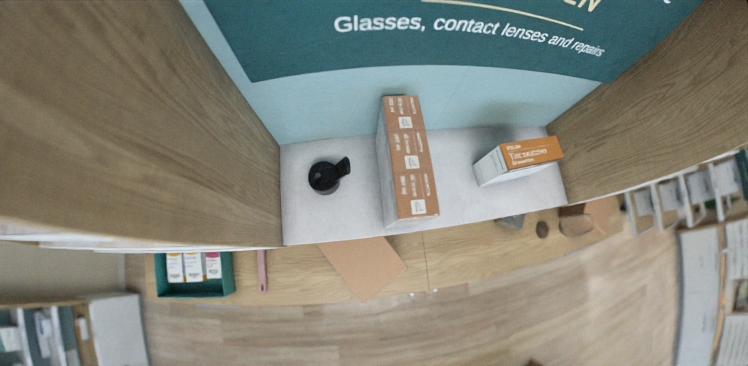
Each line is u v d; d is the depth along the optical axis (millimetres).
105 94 103
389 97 375
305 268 726
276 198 489
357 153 543
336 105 422
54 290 780
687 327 1008
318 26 218
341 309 1508
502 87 392
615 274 1490
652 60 206
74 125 80
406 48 262
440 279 714
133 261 1556
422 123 363
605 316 1394
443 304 1508
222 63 273
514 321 1453
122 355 1033
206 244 222
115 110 113
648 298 1380
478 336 1438
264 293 704
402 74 353
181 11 173
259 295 702
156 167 159
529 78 360
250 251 738
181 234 184
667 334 1202
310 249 741
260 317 1486
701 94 122
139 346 1229
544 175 529
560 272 1532
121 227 117
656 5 110
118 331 1083
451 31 235
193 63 209
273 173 485
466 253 734
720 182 301
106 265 1334
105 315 1017
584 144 434
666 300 1335
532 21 206
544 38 229
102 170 104
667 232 1556
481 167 494
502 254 730
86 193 90
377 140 505
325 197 517
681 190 539
